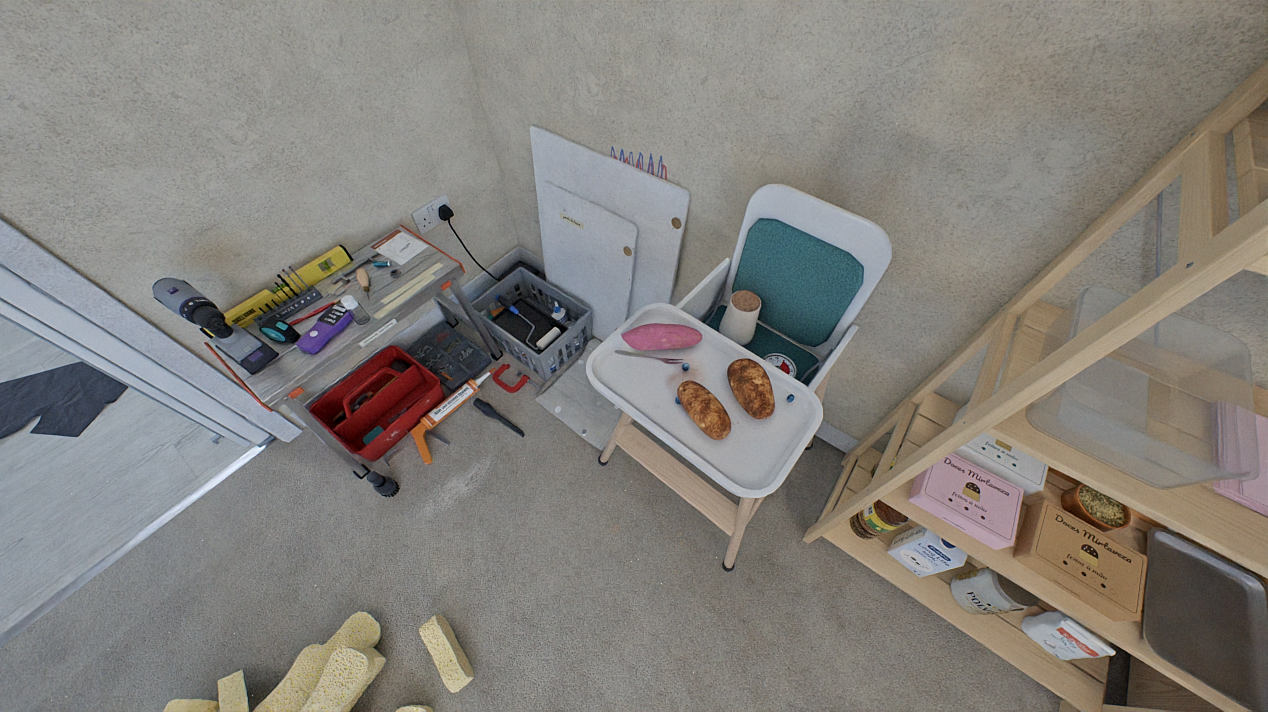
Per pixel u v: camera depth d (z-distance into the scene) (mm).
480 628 1181
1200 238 427
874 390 1214
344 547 1302
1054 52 602
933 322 974
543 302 1873
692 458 728
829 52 762
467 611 1204
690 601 1216
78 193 854
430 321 1745
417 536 1319
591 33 1026
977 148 723
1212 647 769
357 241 1350
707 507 1146
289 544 1307
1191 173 509
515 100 1340
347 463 1337
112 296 967
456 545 1304
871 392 1226
